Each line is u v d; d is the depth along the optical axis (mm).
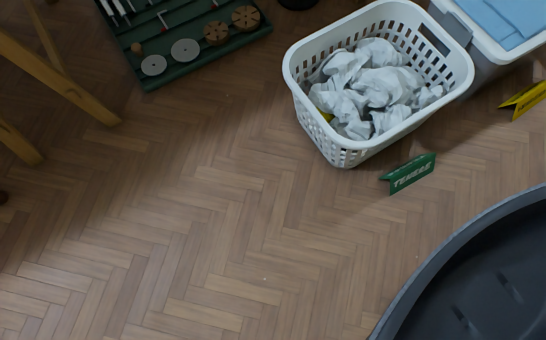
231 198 976
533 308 796
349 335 853
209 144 1034
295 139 1038
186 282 899
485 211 698
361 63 908
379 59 959
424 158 940
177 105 1081
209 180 995
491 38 867
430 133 1042
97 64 1137
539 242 833
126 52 1148
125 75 1123
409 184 984
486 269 826
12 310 879
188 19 1184
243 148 1029
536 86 1033
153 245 933
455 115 1062
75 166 1013
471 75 825
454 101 1079
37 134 1050
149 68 1109
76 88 876
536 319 787
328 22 1190
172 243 934
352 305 877
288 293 888
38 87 1108
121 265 915
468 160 1010
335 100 918
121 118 1067
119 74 1123
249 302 881
